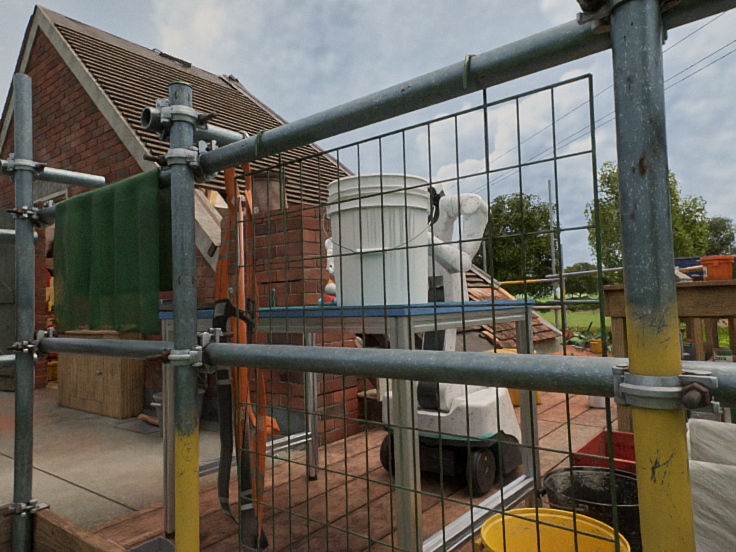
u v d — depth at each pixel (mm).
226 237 1331
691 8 576
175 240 1104
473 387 2427
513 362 691
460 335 4425
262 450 1239
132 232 1339
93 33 5694
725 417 2021
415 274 1419
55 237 1605
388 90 827
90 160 4720
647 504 539
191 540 1076
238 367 1130
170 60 6448
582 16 592
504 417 2312
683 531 523
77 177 1870
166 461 1877
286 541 1789
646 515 541
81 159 4836
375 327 1250
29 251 1690
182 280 1097
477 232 2221
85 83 4748
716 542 1105
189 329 1097
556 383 652
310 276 3015
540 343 5340
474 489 2112
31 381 1676
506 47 703
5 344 5633
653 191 540
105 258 1554
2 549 1717
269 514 2022
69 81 5025
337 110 894
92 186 1920
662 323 533
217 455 2860
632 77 552
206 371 1137
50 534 1585
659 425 531
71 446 3189
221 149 1103
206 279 3577
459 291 2381
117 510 2141
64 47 5037
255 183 3424
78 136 4879
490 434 2147
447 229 2382
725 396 545
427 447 2290
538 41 673
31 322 1685
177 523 1076
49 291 7485
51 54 5292
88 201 1494
